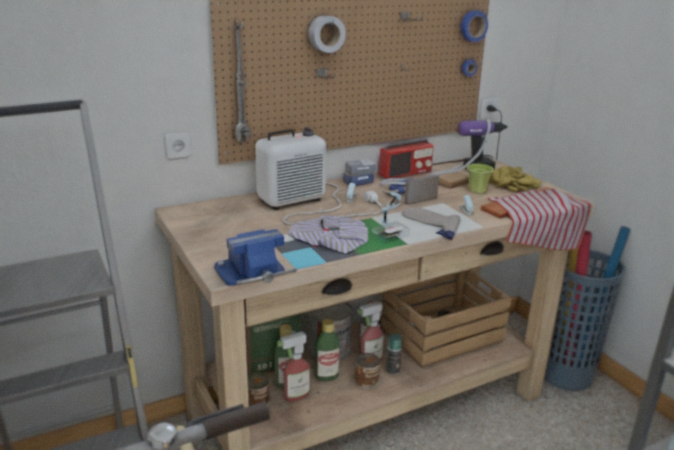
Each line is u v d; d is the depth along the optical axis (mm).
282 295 1850
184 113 2088
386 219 2069
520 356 2511
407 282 2064
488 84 2638
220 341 1810
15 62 1802
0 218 1942
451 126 2602
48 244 2041
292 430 2106
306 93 2242
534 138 2880
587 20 2578
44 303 1672
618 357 2745
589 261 2796
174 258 2168
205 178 2209
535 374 2581
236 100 2131
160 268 2258
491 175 2437
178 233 1971
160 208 2143
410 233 2006
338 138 2373
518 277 3196
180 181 2171
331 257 1847
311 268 1792
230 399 1892
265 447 2053
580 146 2727
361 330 2486
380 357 2442
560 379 2698
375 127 2431
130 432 1834
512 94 2720
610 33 2493
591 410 2594
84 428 2343
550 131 2862
